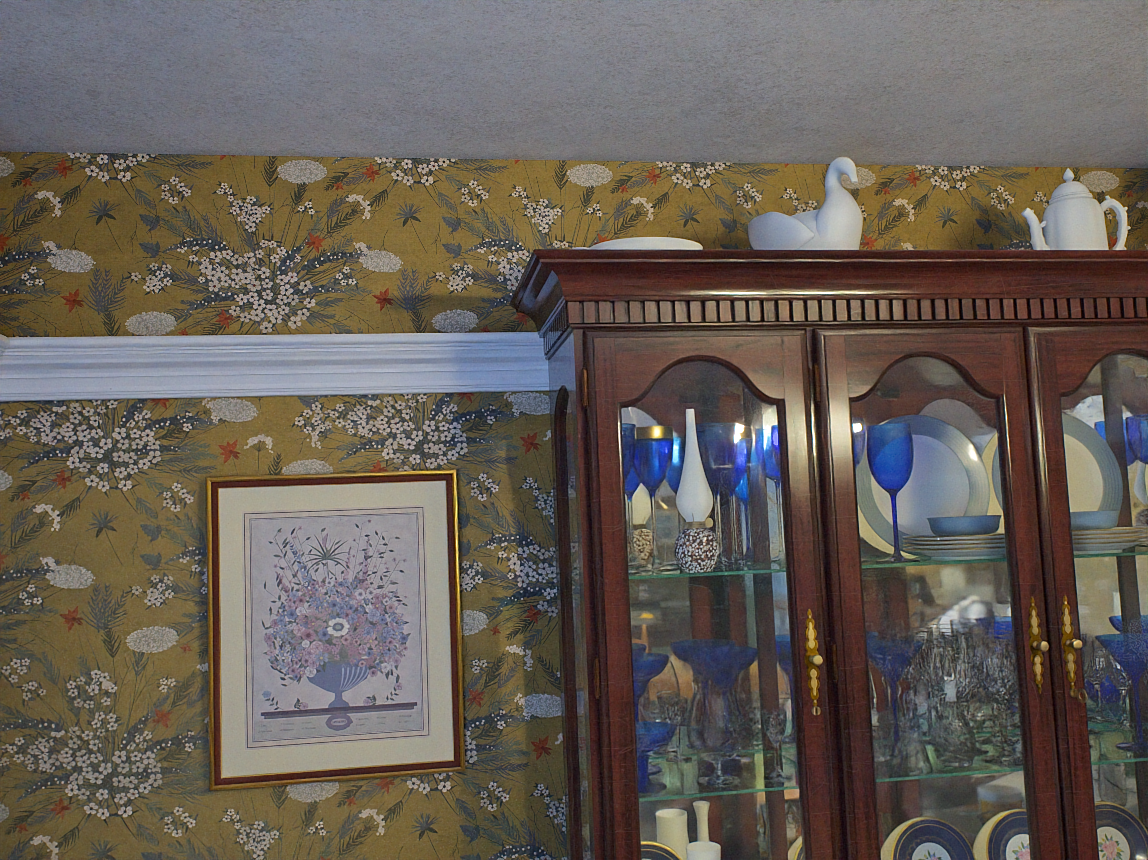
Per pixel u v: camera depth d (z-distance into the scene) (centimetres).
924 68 171.3
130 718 185.2
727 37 157.4
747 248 211.2
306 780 186.2
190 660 187.6
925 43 162.2
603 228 207.0
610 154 204.9
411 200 201.6
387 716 190.5
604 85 172.7
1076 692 167.3
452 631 192.6
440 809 191.7
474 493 198.1
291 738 187.6
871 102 184.4
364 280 198.8
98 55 155.2
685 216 209.8
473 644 195.4
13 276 189.2
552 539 199.6
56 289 190.2
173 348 185.3
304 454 194.1
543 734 195.8
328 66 161.7
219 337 185.5
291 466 193.5
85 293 190.9
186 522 189.7
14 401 187.2
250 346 187.4
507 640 196.5
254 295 195.4
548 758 195.6
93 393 187.5
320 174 199.4
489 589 196.9
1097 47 166.2
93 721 184.2
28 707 182.8
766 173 213.3
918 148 208.6
